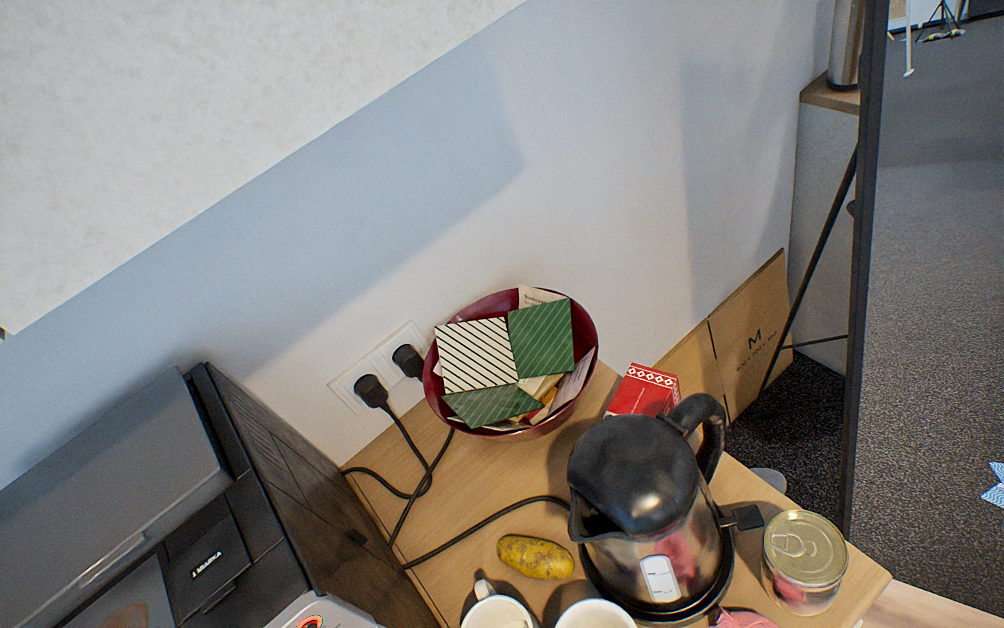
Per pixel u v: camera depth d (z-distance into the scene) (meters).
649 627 0.646
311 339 0.774
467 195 0.817
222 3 0.280
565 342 0.832
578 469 0.537
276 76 0.310
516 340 0.882
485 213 0.852
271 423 0.715
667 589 0.579
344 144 0.673
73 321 0.590
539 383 0.841
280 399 0.790
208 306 0.668
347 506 0.748
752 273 1.485
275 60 0.306
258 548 0.476
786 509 0.683
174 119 0.291
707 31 0.953
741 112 1.120
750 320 1.548
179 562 0.485
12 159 0.261
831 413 1.654
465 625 0.616
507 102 0.782
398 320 0.849
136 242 0.308
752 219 1.349
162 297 0.632
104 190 0.288
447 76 0.711
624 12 0.830
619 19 0.830
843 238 1.374
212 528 0.498
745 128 1.154
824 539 0.557
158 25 0.270
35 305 0.294
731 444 1.682
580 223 0.990
